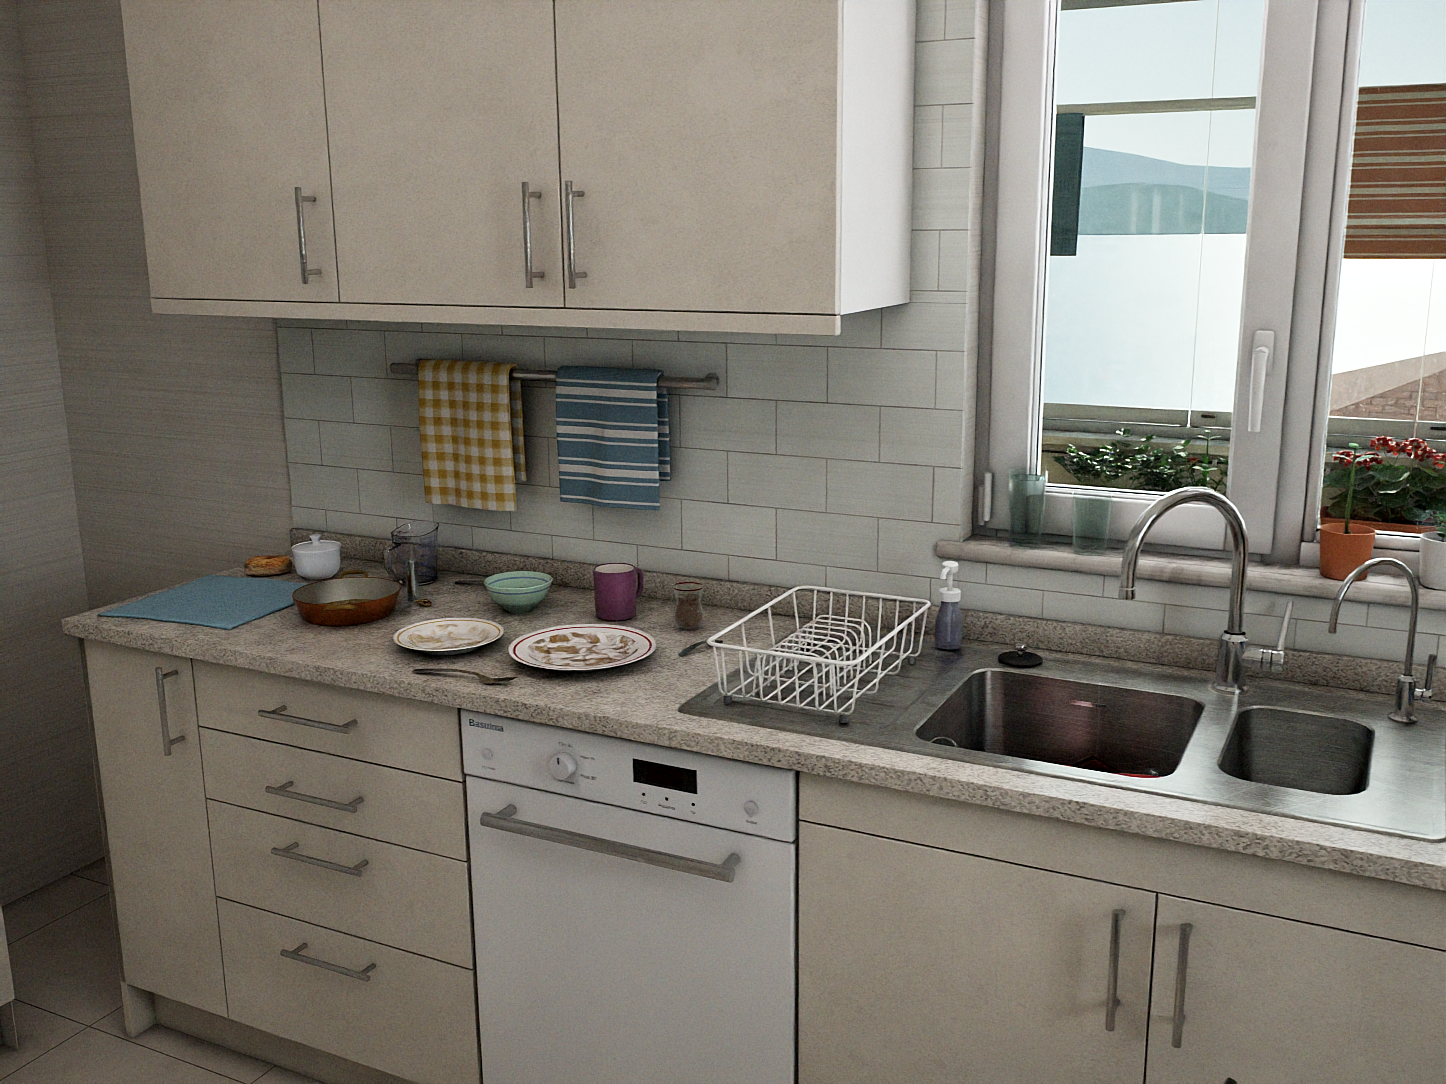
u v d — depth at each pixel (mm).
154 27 2544
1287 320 2128
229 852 2552
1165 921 1755
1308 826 1664
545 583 2574
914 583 2444
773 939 2034
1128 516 2302
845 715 2020
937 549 2399
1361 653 2129
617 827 2123
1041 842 1810
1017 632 2361
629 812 2107
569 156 2203
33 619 3360
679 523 2639
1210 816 1694
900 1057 1979
